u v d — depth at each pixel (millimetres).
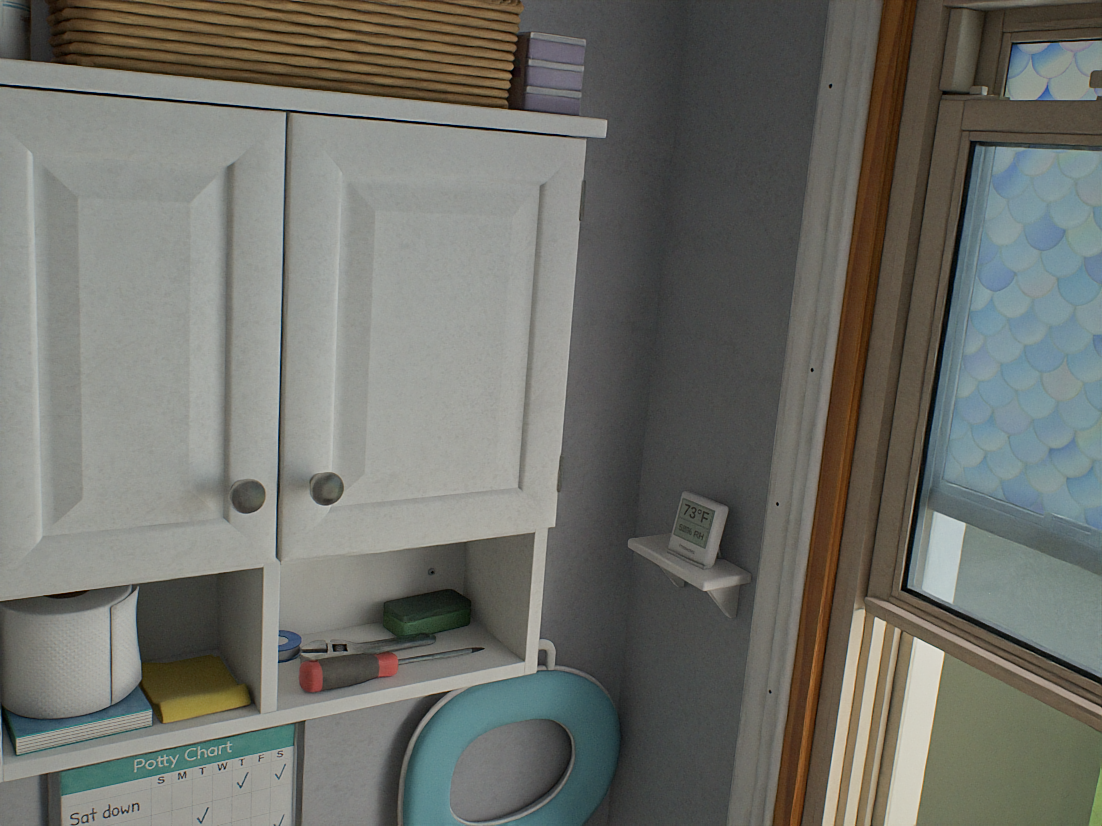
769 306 1233
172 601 1158
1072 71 983
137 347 913
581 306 1348
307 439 1009
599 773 1478
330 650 1179
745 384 1274
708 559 1277
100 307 891
